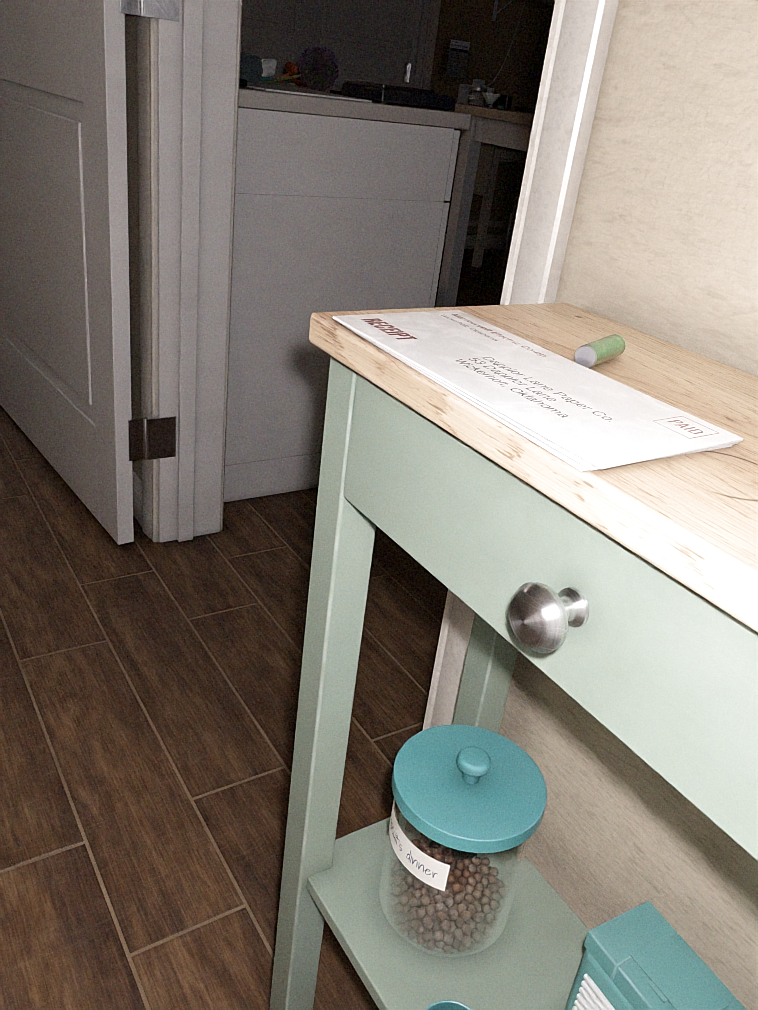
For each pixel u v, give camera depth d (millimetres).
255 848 1164
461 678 914
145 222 1562
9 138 1863
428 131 1896
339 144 1797
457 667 918
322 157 1790
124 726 1341
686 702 364
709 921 694
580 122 663
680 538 339
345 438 580
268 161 1731
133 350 1790
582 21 644
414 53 4884
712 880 685
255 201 1754
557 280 725
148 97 1460
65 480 2014
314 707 691
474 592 482
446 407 457
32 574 1683
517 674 858
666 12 600
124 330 1599
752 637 332
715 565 327
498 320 610
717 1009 594
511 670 810
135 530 1881
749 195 568
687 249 615
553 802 840
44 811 1177
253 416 1982
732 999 605
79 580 1684
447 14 4819
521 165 5560
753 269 574
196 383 1723
